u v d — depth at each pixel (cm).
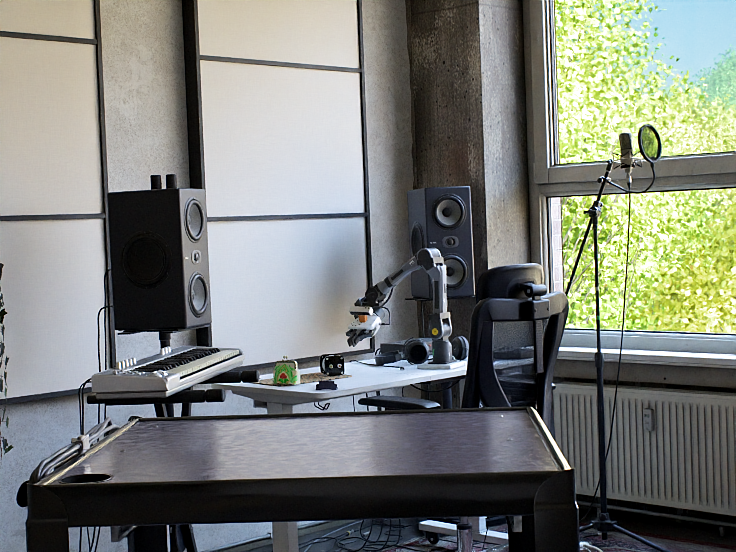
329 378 464.2
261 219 547.2
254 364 545.5
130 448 186.0
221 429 200.9
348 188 585.6
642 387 571.4
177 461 174.0
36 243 470.8
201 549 534.1
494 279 422.4
